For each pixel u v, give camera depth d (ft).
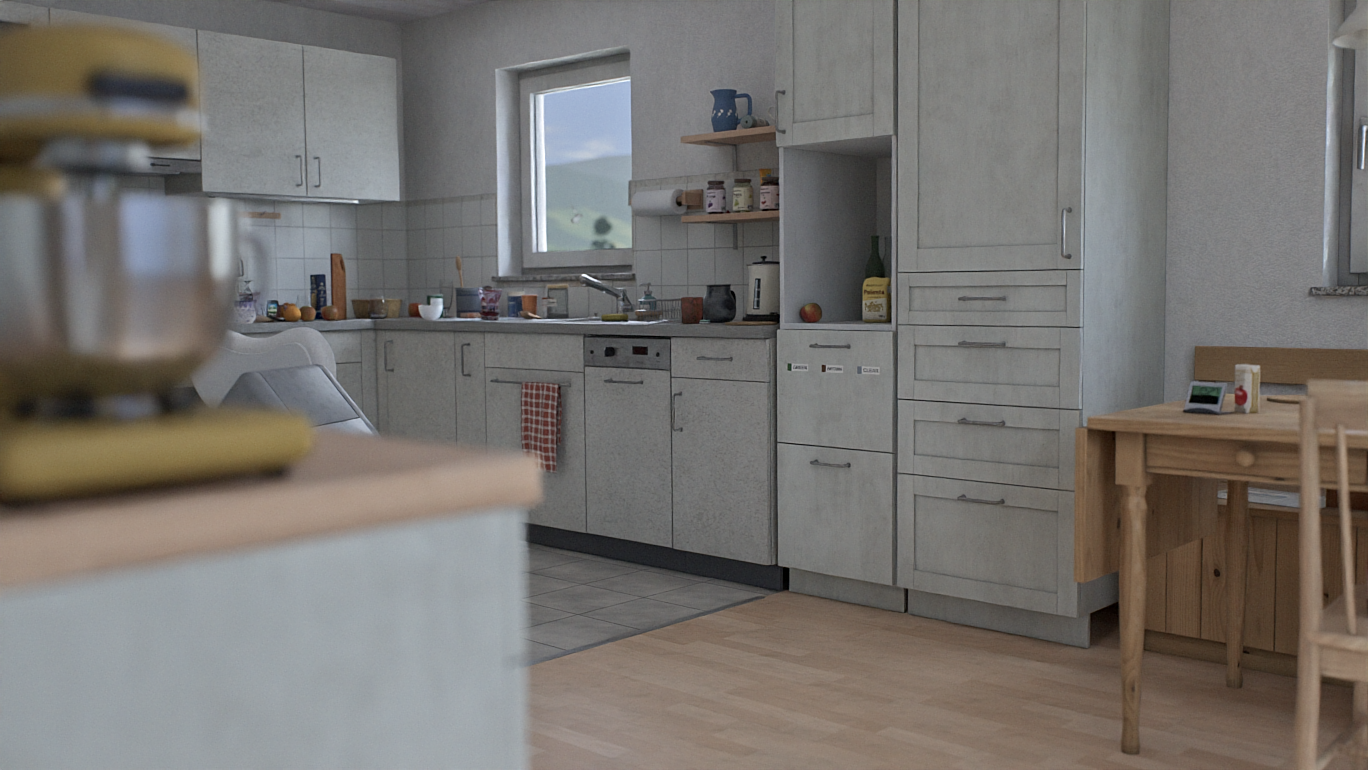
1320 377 12.064
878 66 13.061
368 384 19.164
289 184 18.997
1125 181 12.325
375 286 21.463
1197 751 9.431
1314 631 7.112
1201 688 10.896
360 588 3.159
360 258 21.231
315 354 11.931
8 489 2.683
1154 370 12.990
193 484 3.093
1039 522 12.164
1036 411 12.093
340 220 20.928
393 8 20.479
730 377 14.548
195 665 2.853
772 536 14.369
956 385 12.657
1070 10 11.644
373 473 3.249
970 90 12.401
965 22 12.397
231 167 18.321
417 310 20.964
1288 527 11.010
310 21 20.431
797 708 10.482
